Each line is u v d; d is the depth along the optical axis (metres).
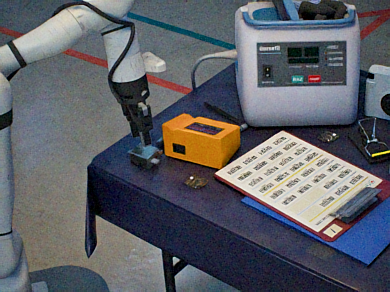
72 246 2.616
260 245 1.480
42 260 2.566
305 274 1.430
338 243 1.455
